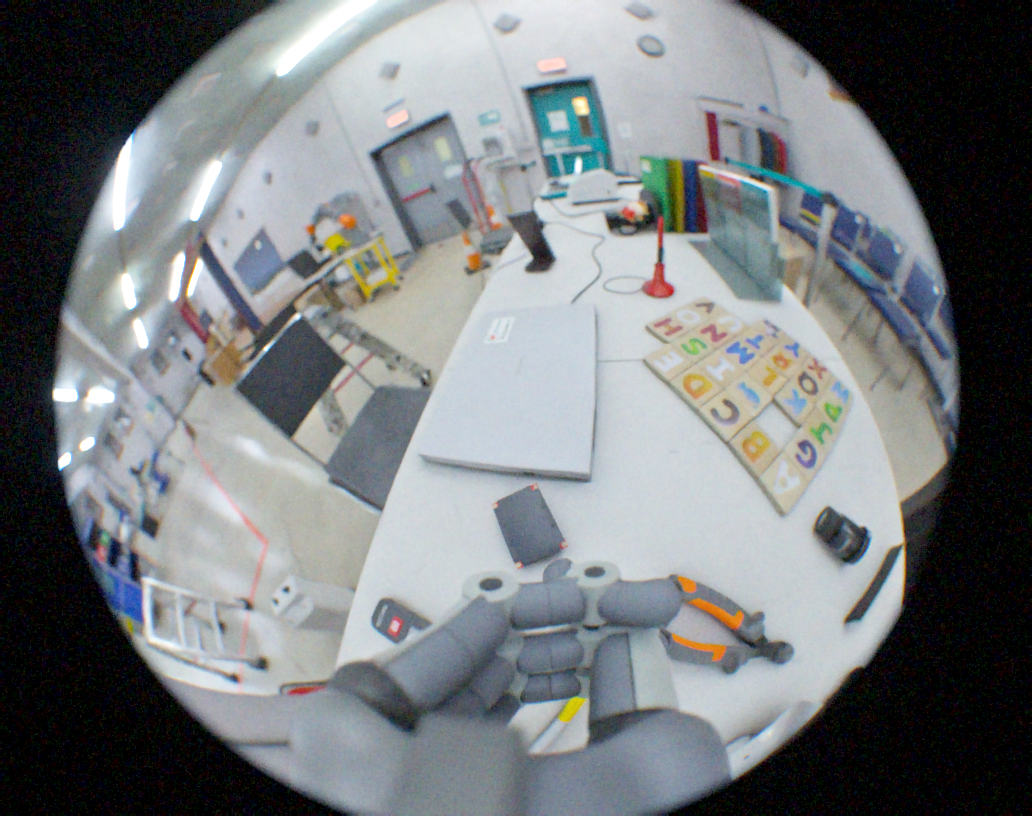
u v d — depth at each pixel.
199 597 0.481
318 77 1.462
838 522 0.097
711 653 0.099
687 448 0.249
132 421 3.818
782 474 0.178
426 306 2.455
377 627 0.188
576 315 0.423
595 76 1.662
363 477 0.704
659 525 0.210
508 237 1.812
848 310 0.909
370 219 3.905
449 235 4.272
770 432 0.217
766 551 0.146
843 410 0.167
